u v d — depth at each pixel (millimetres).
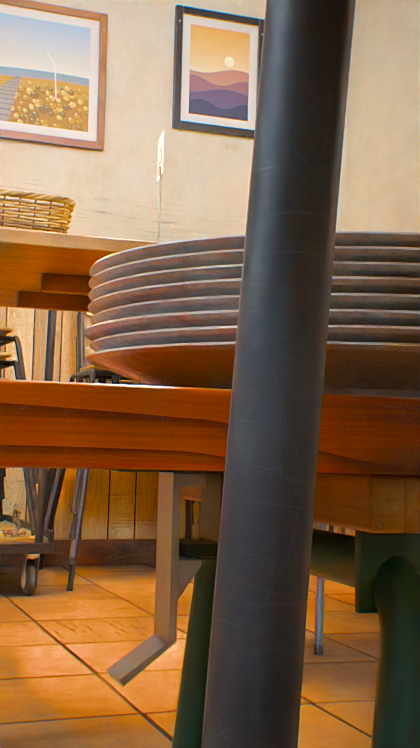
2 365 3240
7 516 3616
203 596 606
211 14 4089
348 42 329
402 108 3880
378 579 427
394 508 399
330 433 376
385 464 382
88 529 3813
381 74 4044
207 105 4068
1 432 337
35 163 3845
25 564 3027
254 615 303
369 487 398
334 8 324
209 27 4093
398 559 431
